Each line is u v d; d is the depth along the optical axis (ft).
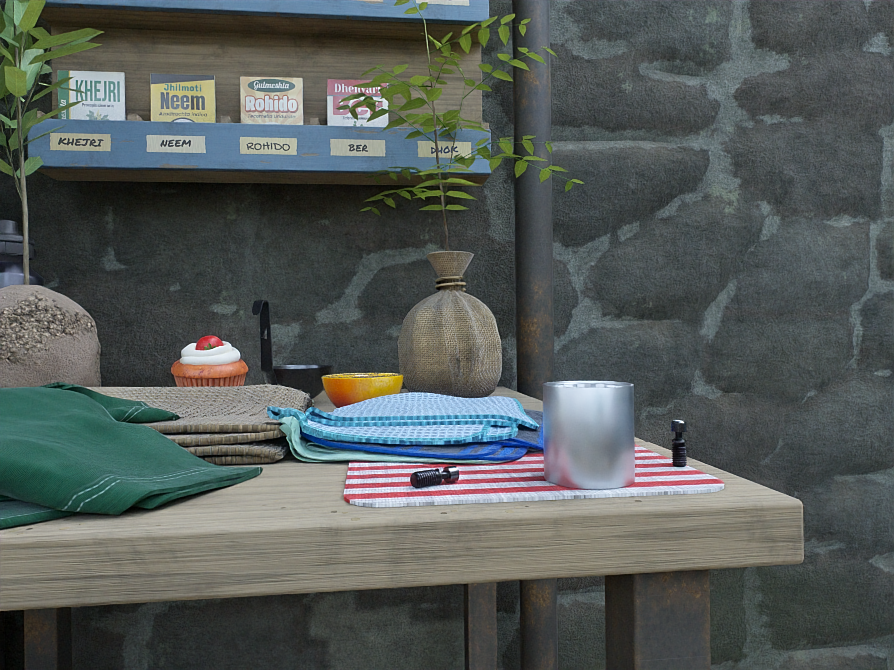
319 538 0.833
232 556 0.821
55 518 0.870
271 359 2.214
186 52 2.820
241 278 3.028
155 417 1.315
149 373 2.969
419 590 3.106
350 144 2.701
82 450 0.996
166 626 2.988
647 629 0.981
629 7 3.240
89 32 1.924
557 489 0.970
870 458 3.393
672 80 3.300
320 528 0.834
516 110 2.870
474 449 1.212
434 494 0.950
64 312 1.883
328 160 2.691
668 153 3.253
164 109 2.714
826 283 3.351
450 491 0.967
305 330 3.086
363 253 3.119
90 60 2.774
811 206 3.360
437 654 3.140
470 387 2.263
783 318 3.346
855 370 3.443
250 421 1.314
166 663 2.972
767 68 3.376
